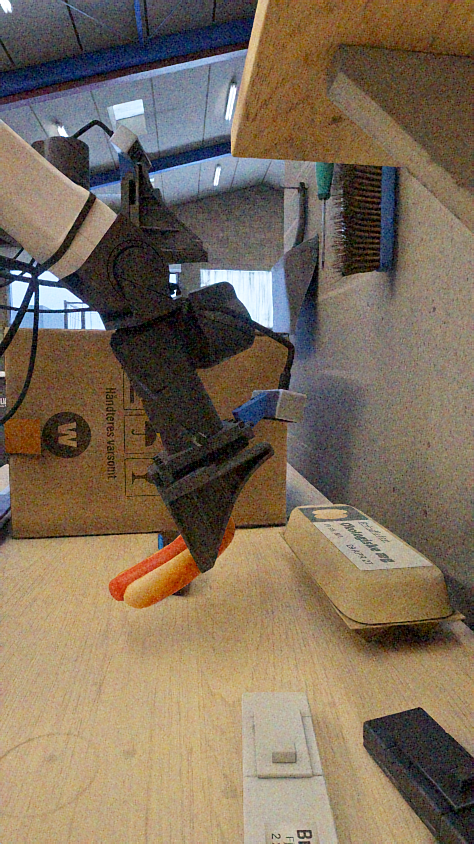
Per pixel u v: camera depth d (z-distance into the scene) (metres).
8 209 0.349
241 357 0.741
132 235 0.390
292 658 0.428
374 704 0.368
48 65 9.091
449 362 0.521
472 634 0.466
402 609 0.426
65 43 8.735
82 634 0.463
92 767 0.307
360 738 0.334
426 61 0.224
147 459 0.733
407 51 0.223
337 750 0.323
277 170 17.314
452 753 0.289
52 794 0.287
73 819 0.271
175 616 0.499
